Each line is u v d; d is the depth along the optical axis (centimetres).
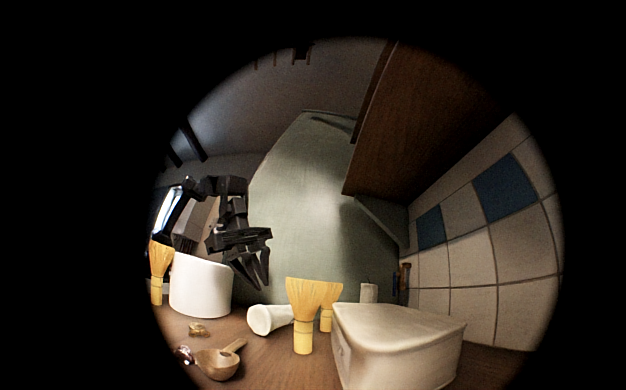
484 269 15.1
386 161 26.1
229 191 16.4
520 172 7.9
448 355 7.5
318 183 43.9
